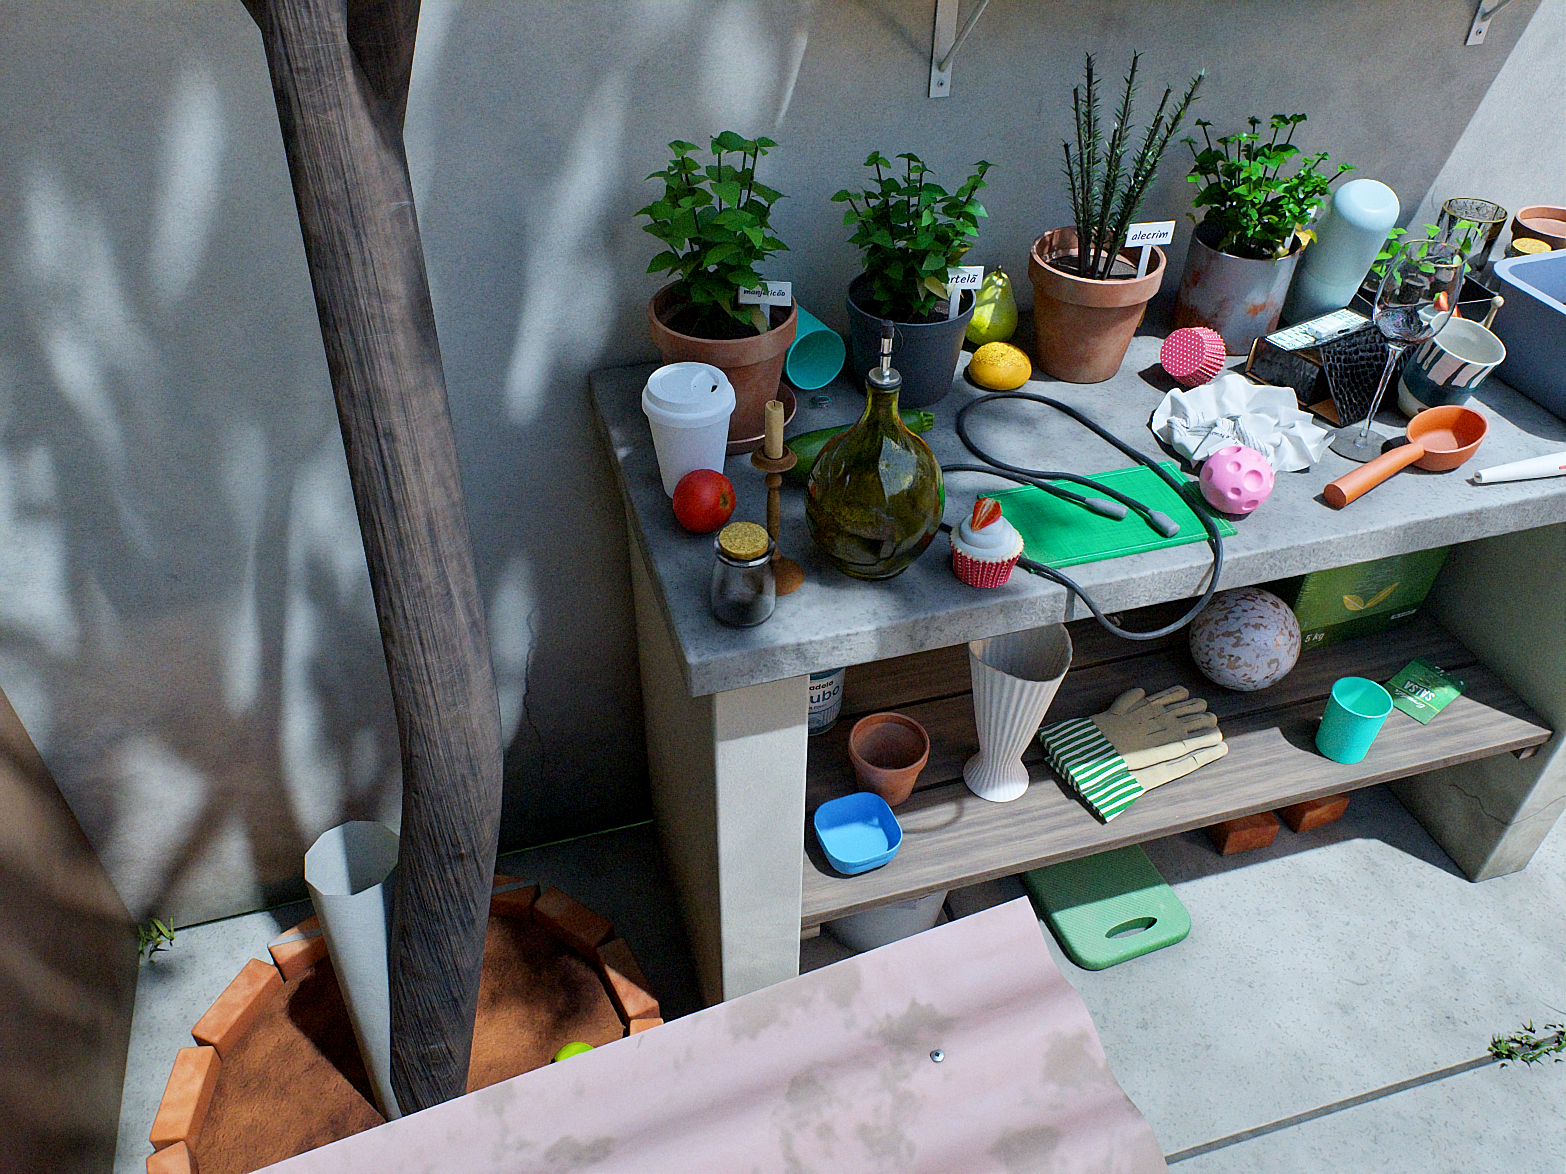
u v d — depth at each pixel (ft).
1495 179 5.461
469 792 3.408
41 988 4.720
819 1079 3.017
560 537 5.188
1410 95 5.048
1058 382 4.685
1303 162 4.622
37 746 5.080
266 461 4.574
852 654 3.655
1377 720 5.238
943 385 4.508
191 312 4.152
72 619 4.755
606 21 3.956
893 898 4.886
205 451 4.479
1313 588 5.661
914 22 4.251
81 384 4.197
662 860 6.328
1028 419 4.480
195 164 3.869
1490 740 5.559
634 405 4.516
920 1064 2.989
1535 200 5.608
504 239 4.306
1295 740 5.539
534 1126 3.068
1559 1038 5.671
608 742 6.061
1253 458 3.946
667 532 3.930
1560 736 5.598
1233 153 4.971
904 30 4.258
